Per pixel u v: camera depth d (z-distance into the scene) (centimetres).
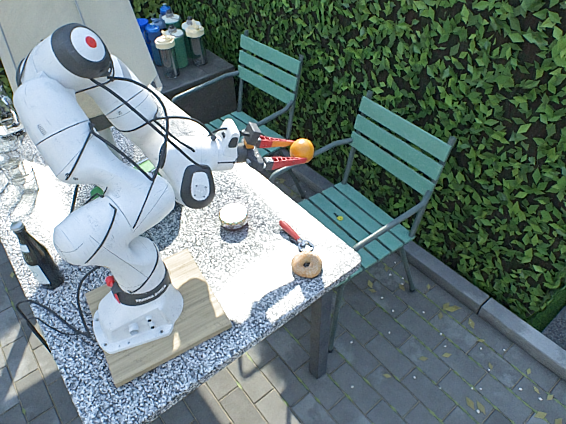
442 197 196.7
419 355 182.5
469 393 170.6
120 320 101.9
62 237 81.0
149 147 109.1
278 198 144.9
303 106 249.3
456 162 180.7
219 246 130.3
